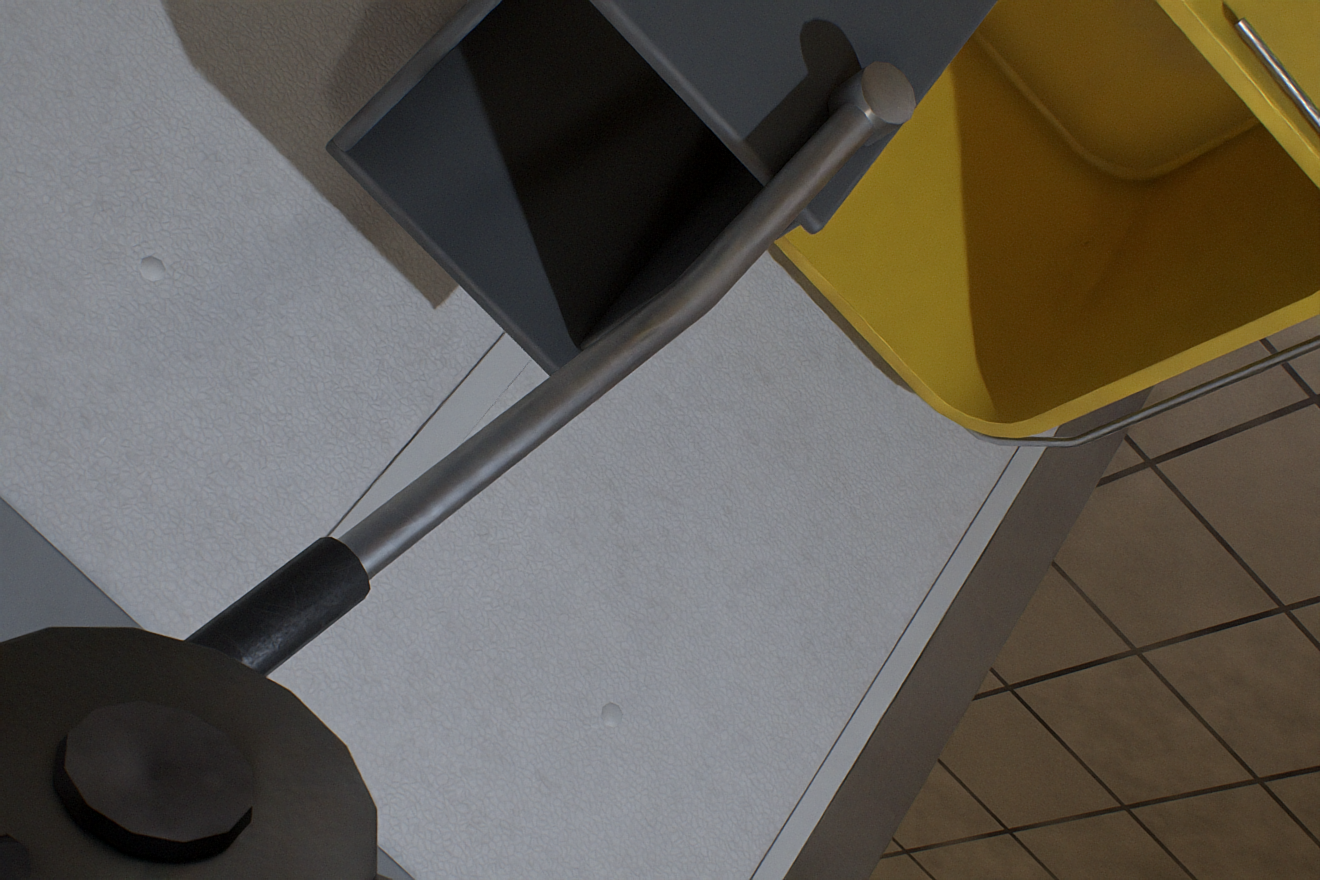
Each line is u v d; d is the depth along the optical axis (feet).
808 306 5.082
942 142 5.176
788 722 4.696
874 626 4.905
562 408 3.020
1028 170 5.297
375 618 4.235
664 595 4.619
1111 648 7.360
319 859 0.171
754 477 4.845
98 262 4.141
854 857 4.677
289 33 4.527
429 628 4.292
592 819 4.364
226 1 4.467
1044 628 7.484
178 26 4.389
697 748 4.550
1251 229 4.632
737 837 4.538
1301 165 3.965
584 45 4.458
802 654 4.771
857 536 4.956
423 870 4.132
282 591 2.698
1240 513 6.558
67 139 4.182
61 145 4.171
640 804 4.435
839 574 4.894
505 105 4.303
